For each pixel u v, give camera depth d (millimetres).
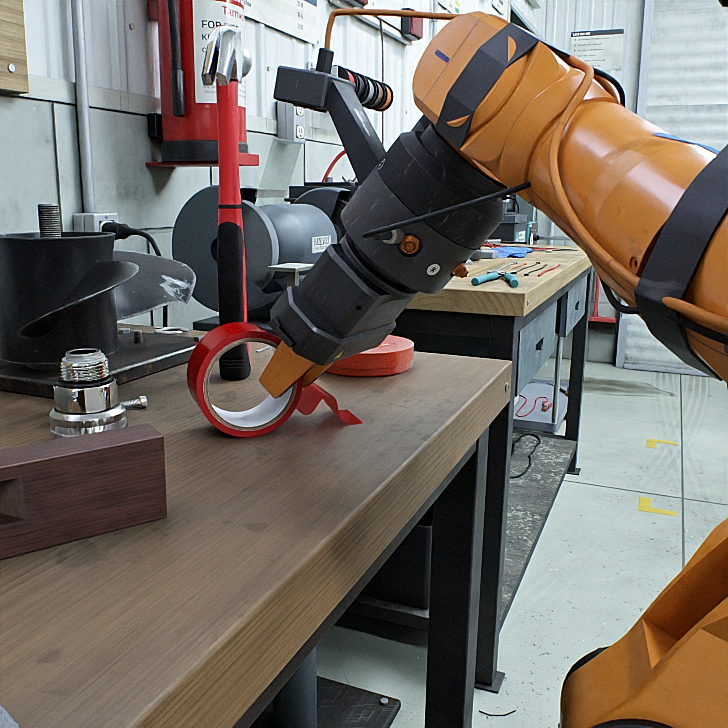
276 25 1605
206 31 1149
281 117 1647
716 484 2779
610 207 297
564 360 4904
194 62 1157
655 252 264
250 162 1246
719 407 3819
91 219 1104
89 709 253
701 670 605
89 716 249
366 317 487
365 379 720
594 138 326
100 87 1144
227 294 691
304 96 489
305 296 489
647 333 4603
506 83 357
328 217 1257
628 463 3001
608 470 2922
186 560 360
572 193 327
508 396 807
